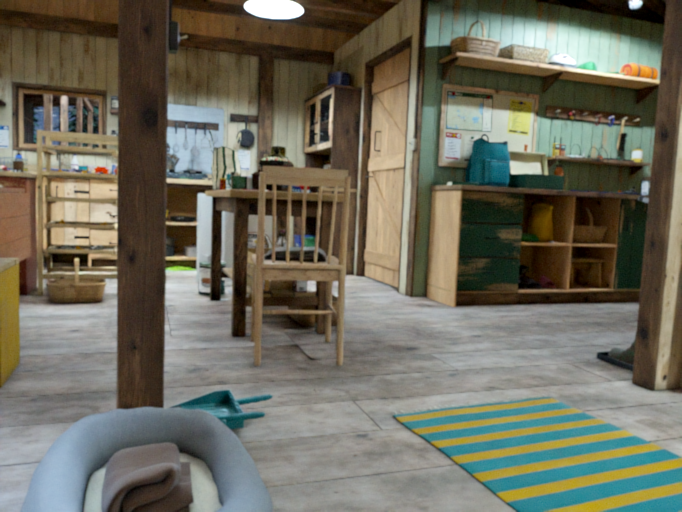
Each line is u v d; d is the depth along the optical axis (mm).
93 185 5414
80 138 4013
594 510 1418
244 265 3036
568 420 2025
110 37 5852
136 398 1784
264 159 3322
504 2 4640
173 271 5581
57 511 1042
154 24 1693
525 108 4789
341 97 5663
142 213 1735
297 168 2467
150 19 1688
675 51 2325
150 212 1742
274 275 2558
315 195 3059
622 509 1428
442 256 4425
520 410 2105
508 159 4517
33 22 5613
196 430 1518
